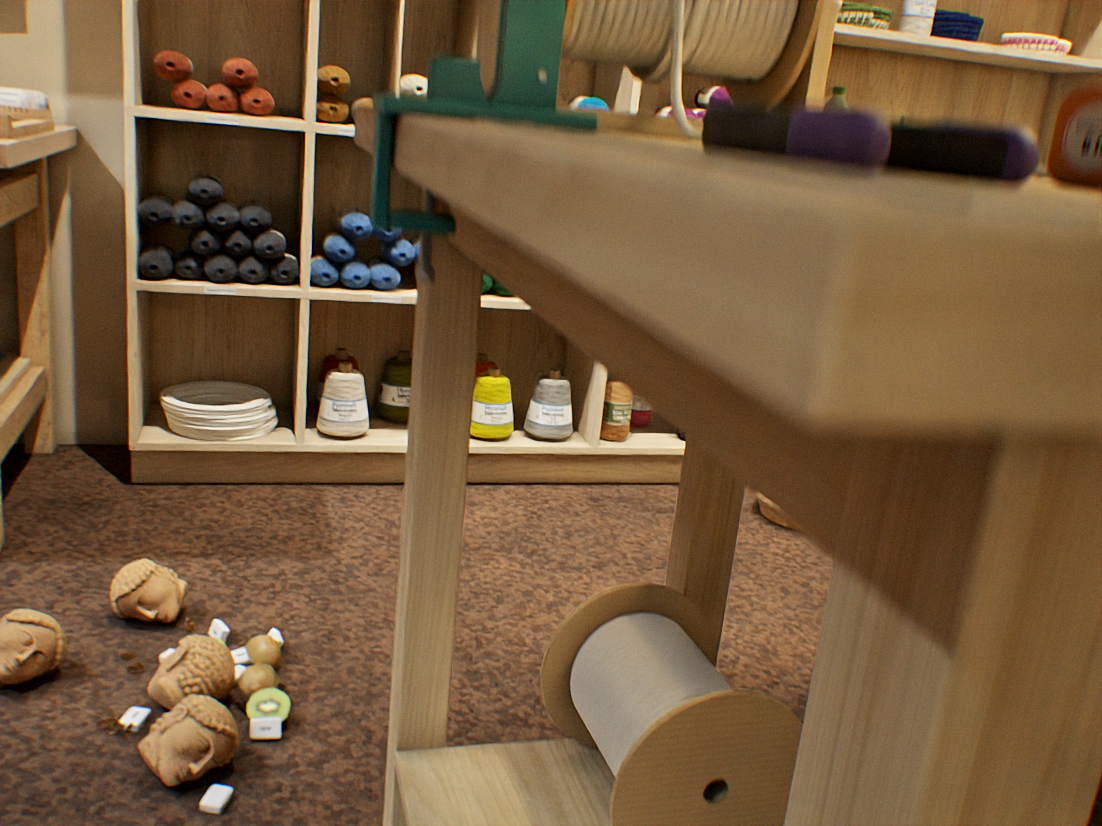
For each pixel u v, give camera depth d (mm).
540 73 713
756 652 1826
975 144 413
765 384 191
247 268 2204
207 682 1460
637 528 2329
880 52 2724
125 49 2007
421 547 1054
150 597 1678
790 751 950
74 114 2285
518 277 704
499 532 2229
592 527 2309
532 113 698
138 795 1305
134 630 1689
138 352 2204
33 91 2177
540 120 700
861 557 274
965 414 183
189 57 2302
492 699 1597
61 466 2345
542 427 2499
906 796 254
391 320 2593
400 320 2599
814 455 331
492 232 783
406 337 2616
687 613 1133
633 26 879
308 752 1424
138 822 1258
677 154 350
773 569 2184
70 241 2358
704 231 218
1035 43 2608
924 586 248
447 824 1009
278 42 2340
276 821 1284
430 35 2420
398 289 2352
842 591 283
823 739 291
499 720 1544
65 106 2276
